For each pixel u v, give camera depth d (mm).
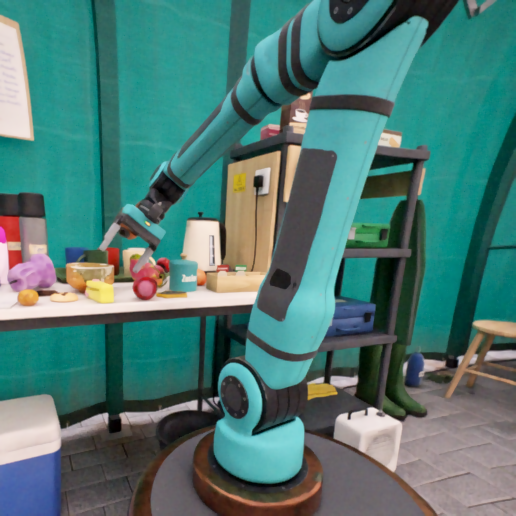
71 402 1700
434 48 2092
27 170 1411
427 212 2439
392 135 1524
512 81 2390
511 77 2385
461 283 2634
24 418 1188
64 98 1446
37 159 1421
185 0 1531
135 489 757
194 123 1649
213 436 838
